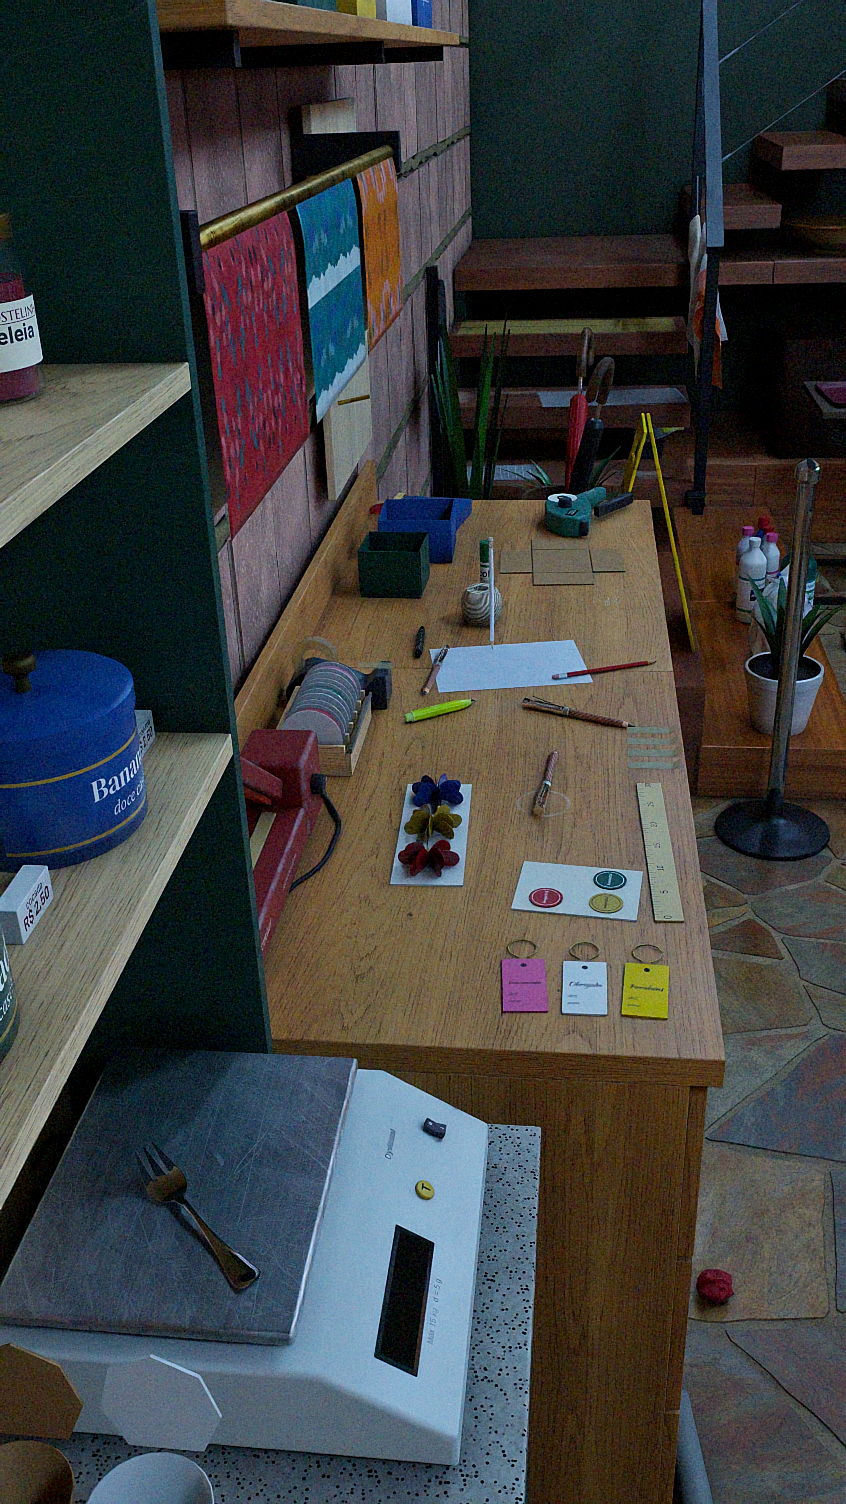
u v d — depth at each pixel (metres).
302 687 1.855
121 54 0.802
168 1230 0.946
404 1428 0.874
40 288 0.873
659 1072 1.268
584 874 1.541
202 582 0.958
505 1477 0.891
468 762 1.803
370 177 1.845
